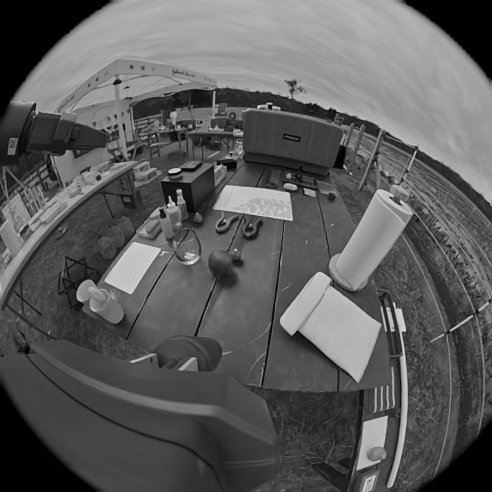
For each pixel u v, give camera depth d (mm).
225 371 304
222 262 434
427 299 1277
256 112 889
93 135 117
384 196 320
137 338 315
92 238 1449
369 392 457
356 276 444
